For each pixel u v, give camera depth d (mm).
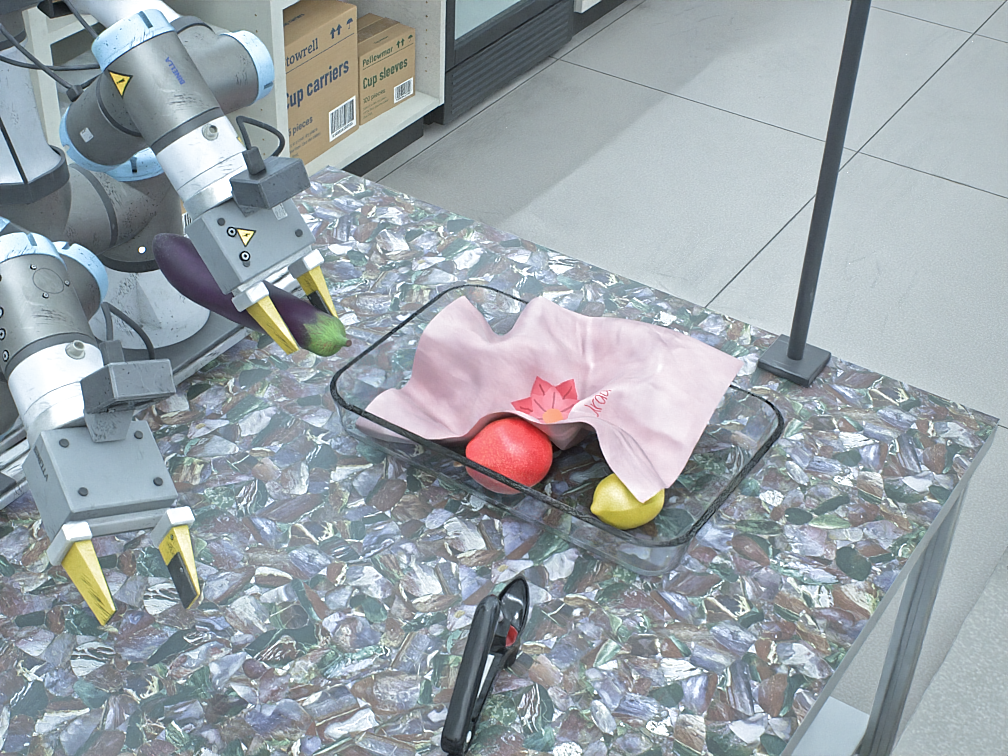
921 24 4115
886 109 3707
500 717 1254
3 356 1007
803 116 3663
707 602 1367
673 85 3770
